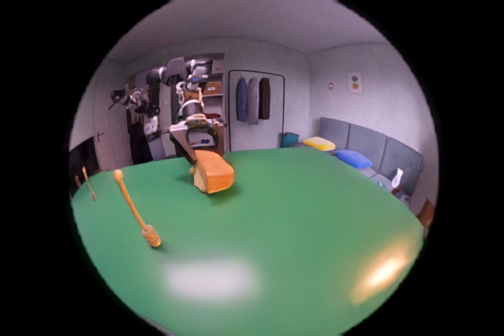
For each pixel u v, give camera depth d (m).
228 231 0.153
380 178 0.838
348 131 1.381
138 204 0.171
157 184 0.243
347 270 0.079
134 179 0.254
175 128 0.226
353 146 1.337
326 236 0.135
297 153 0.445
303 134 2.555
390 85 0.516
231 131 2.079
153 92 0.446
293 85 2.017
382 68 0.481
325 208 0.186
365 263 0.075
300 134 2.531
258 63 1.662
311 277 0.087
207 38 1.153
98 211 0.098
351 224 0.143
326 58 1.383
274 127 2.289
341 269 0.084
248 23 0.867
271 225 0.163
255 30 1.076
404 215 0.102
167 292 0.056
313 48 1.391
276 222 0.168
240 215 0.181
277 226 0.161
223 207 0.196
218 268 0.102
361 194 0.208
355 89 1.156
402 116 0.529
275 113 2.175
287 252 0.123
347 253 0.101
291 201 0.209
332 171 0.314
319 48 1.315
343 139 1.491
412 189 0.432
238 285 0.086
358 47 0.624
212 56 1.270
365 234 0.117
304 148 0.510
